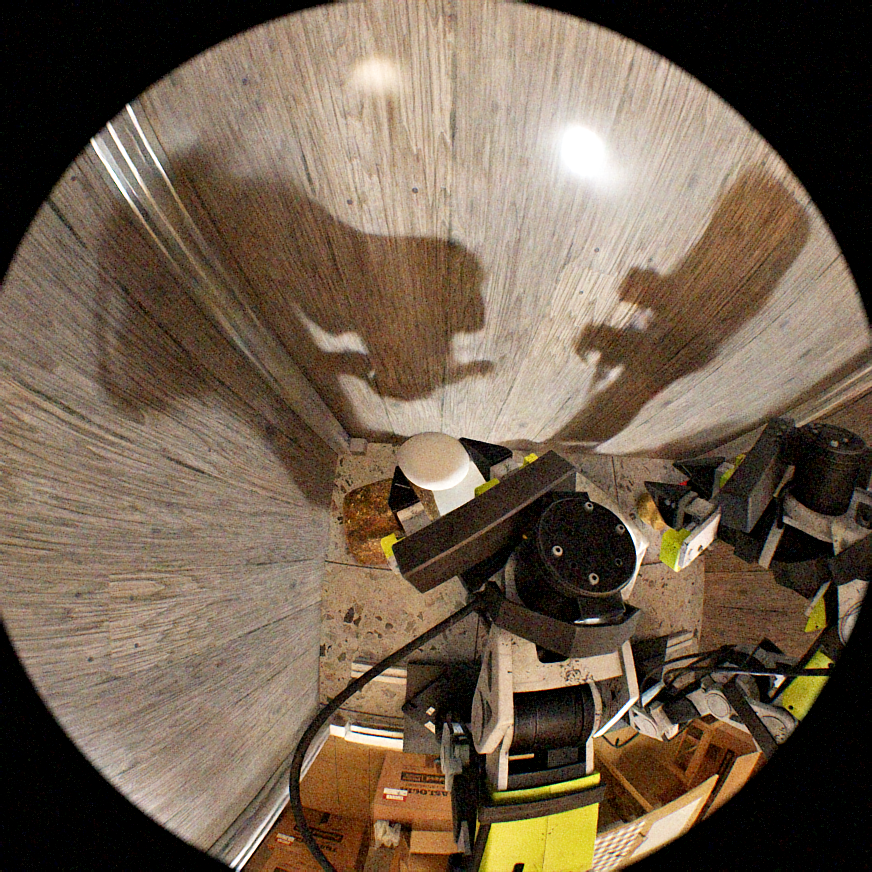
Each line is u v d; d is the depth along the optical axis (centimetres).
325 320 22.2
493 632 12.6
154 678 9.3
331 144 8.1
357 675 36.5
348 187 10.9
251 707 19.0
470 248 15.0
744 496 9.5
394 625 42.3
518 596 13.6
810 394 15.4
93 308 6.6
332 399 36.9
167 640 11.9
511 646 11.5
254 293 18.2
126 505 10.8
